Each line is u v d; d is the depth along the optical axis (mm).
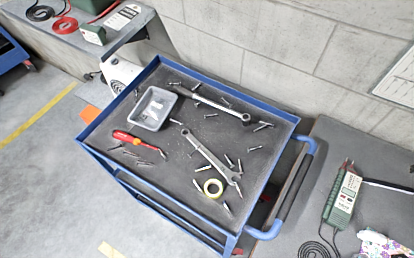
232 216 749
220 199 780
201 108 945
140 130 903
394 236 757
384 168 856
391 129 862
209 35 964
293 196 751
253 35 857
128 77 1145
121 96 954
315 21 713
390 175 844
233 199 780
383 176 842
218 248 1341
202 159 845
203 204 774
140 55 1340
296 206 799
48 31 947
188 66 1187
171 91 986
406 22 615
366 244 743
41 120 1980
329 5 663
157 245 1539
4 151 1858
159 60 1059
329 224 766
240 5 797
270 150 858
